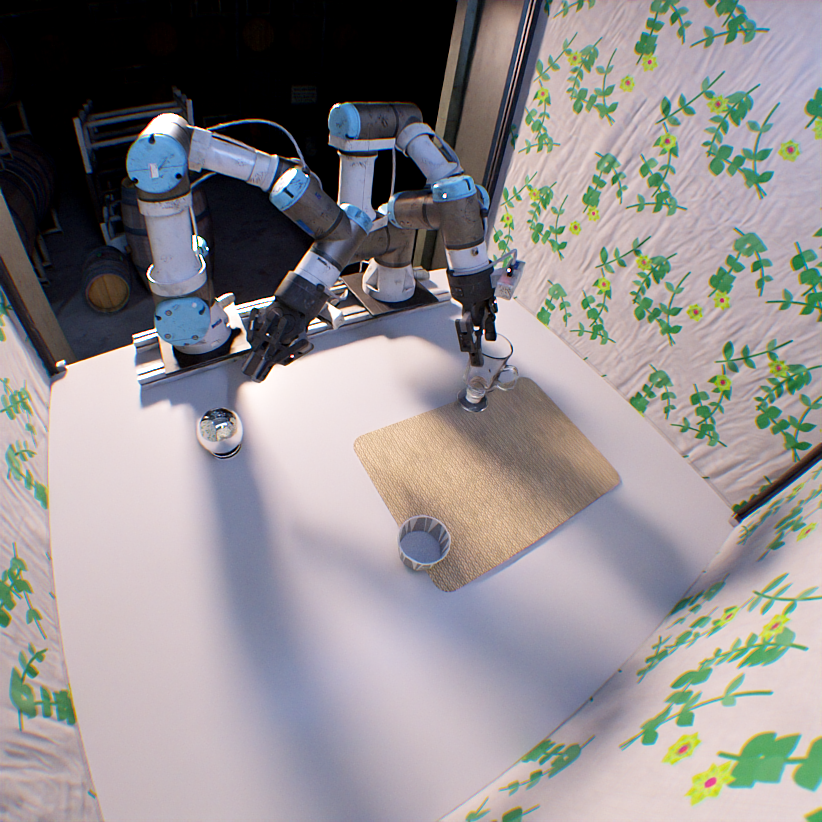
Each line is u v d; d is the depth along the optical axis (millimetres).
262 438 679
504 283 556
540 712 438
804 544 333
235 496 598
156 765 333
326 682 441
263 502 599
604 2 547
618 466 739
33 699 290
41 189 2080
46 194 2163
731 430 664
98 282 1948
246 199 3557
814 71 343
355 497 629
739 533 601
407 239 845
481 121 1040
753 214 511
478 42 918
